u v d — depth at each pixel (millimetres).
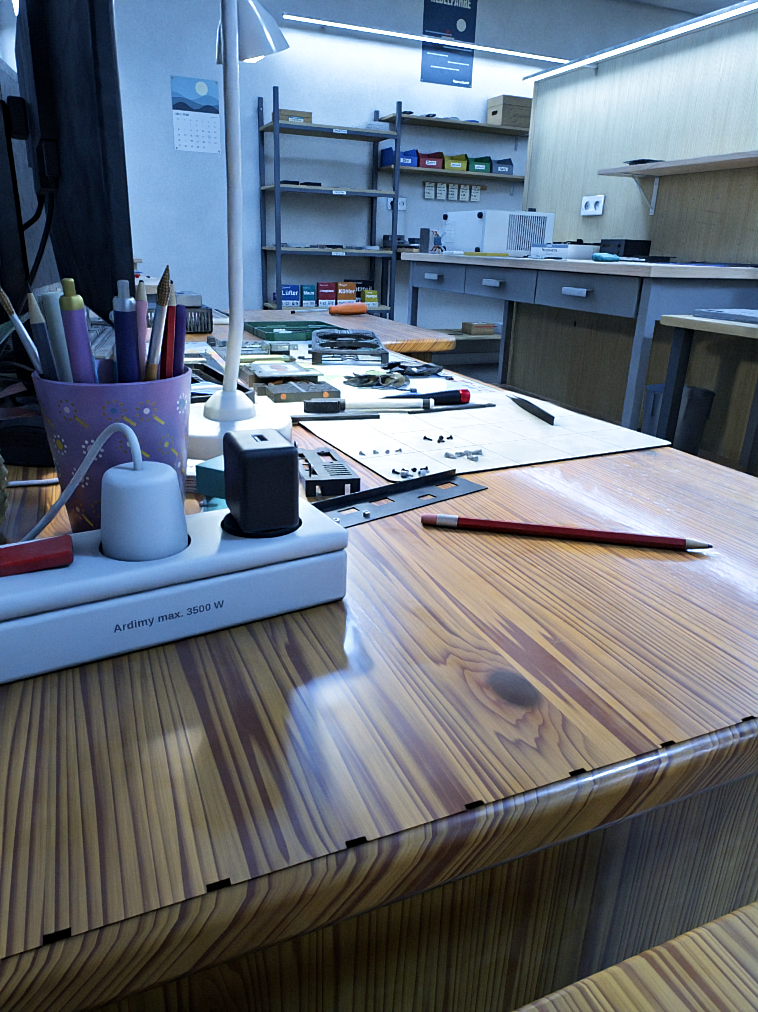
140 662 289
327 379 902
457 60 5016
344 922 235
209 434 544
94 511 382
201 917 185
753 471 2654
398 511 461
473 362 5876
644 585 372
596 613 341
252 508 311
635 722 263
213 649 300
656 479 549
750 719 267
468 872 221
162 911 184
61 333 385
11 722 251
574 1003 183
